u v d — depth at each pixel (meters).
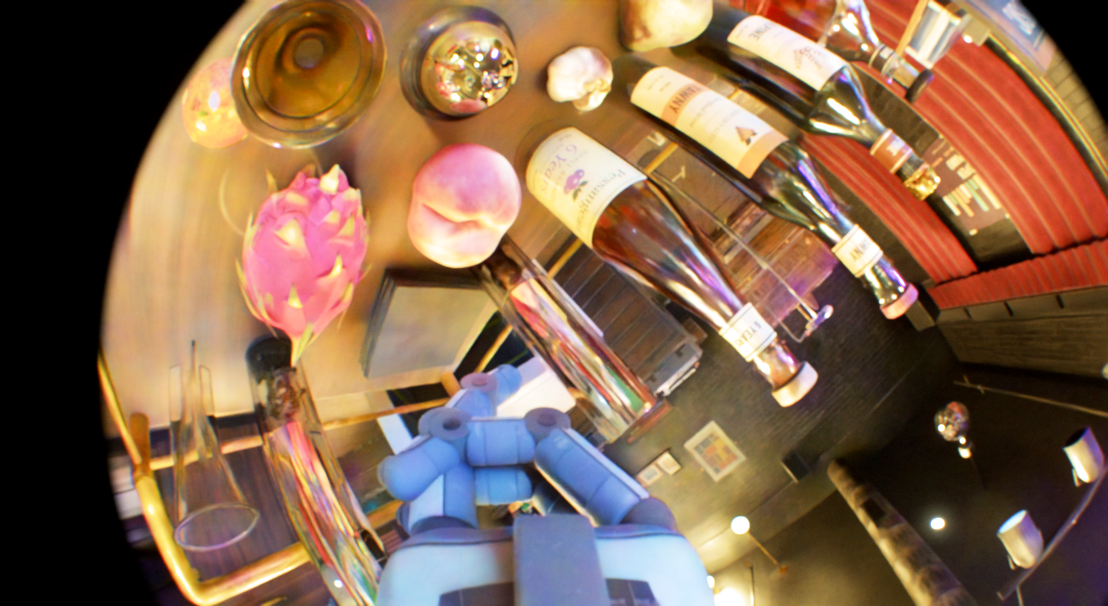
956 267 1.807
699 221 2.871
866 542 2.259
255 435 0.625
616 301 1.605
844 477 2.927
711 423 3.835
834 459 3.399
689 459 3.964
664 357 1.537
